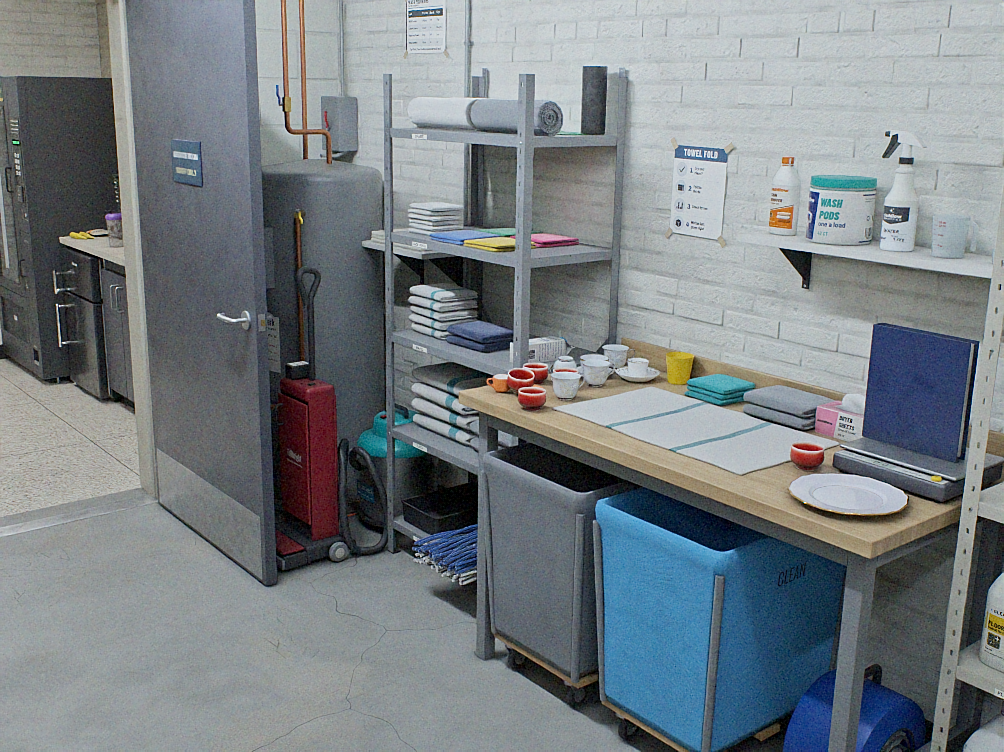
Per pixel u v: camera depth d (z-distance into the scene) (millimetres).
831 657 3109
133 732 3133
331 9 4932
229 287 3929
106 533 4514
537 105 3455
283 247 4501
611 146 3733
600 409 3189
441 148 4484
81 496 4913
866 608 2405
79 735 3113
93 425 5935
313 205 4439
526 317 3539
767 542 2742
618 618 2999
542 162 4013
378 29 4712
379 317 4761
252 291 3786
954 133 2778
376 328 4743
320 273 4511
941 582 2992
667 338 3657
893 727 2694
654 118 3559
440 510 4440
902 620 3102
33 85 6265
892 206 2762
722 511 2662
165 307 4436
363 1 4781
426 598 3990
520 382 3279
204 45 3805
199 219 4049
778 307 3284
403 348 4928
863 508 2444
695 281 3528
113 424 5959
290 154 4951
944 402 2594
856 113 2987
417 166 4640
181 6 3907
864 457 2661
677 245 3564
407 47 4563
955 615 2491
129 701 3290
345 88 4991
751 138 3272
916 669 3096
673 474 2704
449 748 3084
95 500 4869
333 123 4919
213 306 4062
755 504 2514
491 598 3453
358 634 3718
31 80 6253
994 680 2448
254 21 3574
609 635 3040
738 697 2850
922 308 2915
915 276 2918
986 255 2744
